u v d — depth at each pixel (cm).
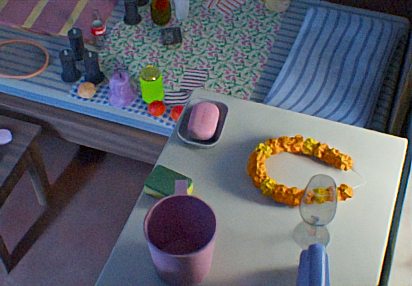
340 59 231.9
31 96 238.6
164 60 244.5
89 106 232.3
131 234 123.2
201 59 244.7
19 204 267.2
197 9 262.7
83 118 236.9
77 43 239.4
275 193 125.7
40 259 251.3
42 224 261.2
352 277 117.4
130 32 254.3
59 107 240.3
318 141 137.1
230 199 128.1
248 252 120.7
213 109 137.9
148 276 117.7
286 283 116.7
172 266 109.3
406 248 139.8
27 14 260.1
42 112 238.8
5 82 239.1
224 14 260.4
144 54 246.5
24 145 231.8
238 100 144.6
